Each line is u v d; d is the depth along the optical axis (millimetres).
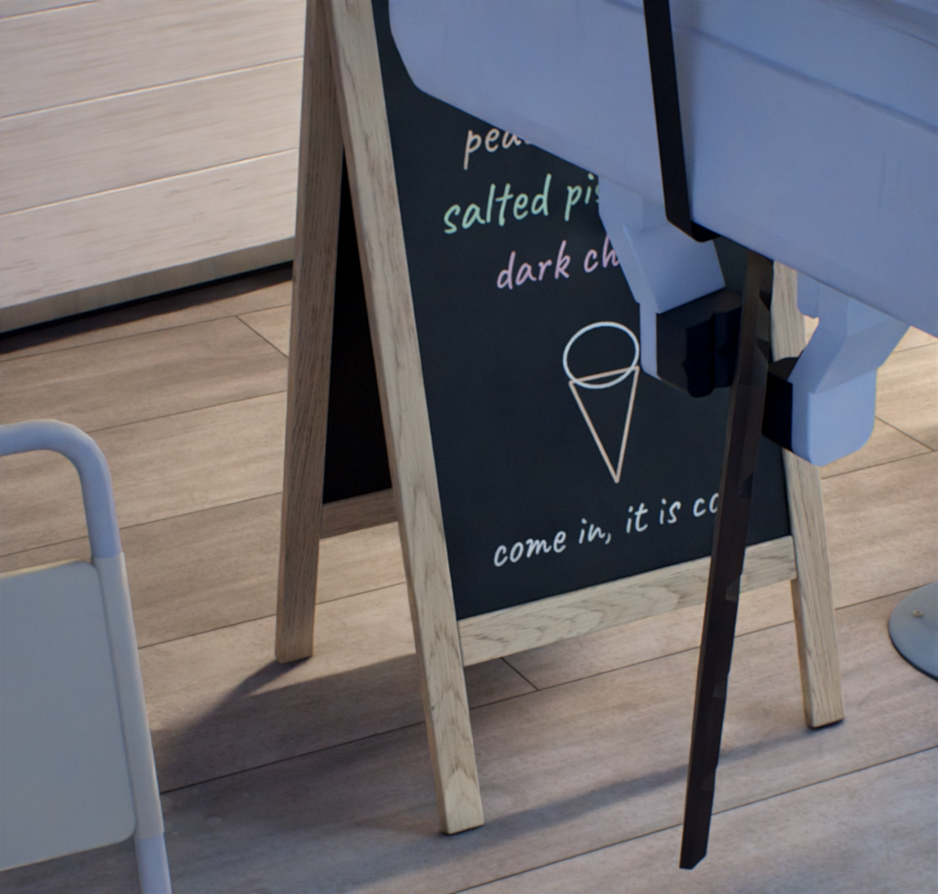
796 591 2671
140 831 1392
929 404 3473
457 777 2526
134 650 1372
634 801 2588
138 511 3230
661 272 537
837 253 470
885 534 3119
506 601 2525
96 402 3550
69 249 3697
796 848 2503
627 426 2553
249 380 3608
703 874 2467
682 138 486
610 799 2592
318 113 2456
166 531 3176
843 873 2462
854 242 465
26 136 3597
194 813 2588
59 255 3691
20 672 1351
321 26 2401
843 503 3201
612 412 2544
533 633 2538
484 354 2473
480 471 2491
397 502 2462
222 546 3134
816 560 2669
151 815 1391
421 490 2461
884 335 500
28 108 3584
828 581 2680
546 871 2478
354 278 2598
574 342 2513
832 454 517
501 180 2453
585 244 2502
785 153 472
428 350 2447
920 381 3545
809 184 470
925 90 441
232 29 3727
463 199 2439
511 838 2532
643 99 501
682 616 2942
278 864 2500
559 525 2537
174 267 3895
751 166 481
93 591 1358
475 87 545
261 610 2980
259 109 3799
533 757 2669
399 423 2441
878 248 461
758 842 2514
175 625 2952
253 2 3732
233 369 3646
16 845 1368
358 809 2587
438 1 545
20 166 3607
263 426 3461
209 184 3793
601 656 2861
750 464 497
